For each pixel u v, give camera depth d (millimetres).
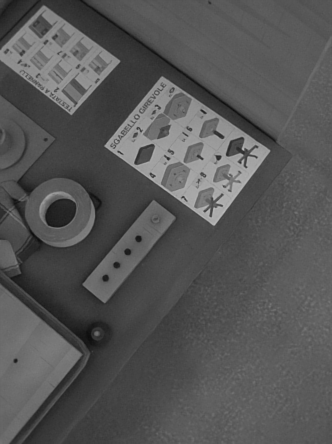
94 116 1269
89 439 1915
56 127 1265
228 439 1909
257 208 2089
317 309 2003
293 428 1913
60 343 1080
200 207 1218
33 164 1246
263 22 918
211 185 1228
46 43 1312
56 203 1225
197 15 1043
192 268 1189
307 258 2045
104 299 1158
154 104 1273
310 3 799
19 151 1239
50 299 1179
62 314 1172
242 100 1208
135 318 1168
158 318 1167
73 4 1335
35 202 1175
